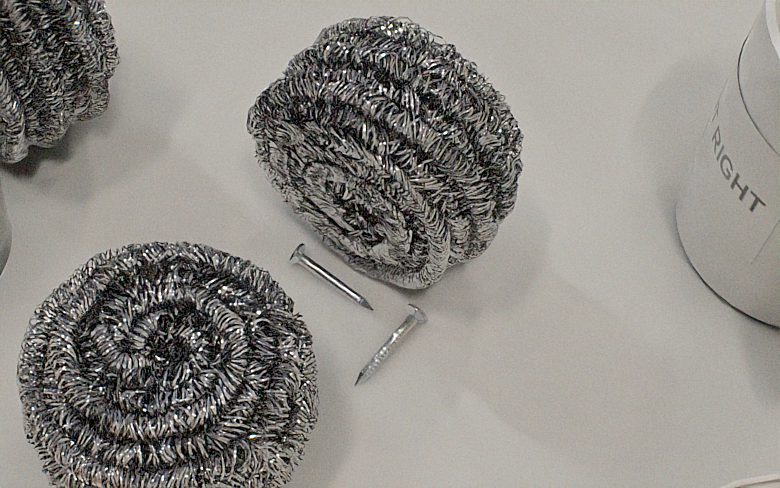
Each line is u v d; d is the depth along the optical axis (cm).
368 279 37.6
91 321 31.6
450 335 36.7
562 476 34.4
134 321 31.3
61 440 29.5
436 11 44.2
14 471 33.2
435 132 31.3
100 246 37.4
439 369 36.0
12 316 35.8
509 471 34.3
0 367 34.9
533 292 37.8
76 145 39.5
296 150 33.7
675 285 38.3
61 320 31.1
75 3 34.7
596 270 38.4
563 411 35.5
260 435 29.8
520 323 37.1
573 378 36.2
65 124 36.3
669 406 35.9
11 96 34.9
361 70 32.4
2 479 33.0
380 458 34.2
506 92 42.3
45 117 36.4
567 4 45.0
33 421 31.9
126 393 29.8
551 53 43.5
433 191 32.2
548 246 38.8
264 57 42.3
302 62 33.9
